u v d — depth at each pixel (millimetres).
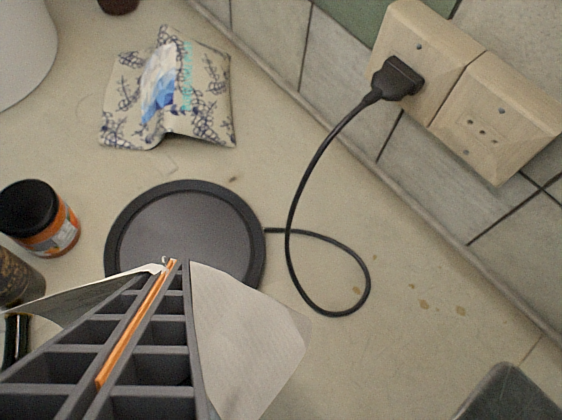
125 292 131
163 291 131
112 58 625
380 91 362
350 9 430
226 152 565
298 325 232
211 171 551
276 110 602
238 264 482
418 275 506
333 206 540
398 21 354
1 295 398
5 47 513
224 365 182
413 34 350
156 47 576
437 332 478
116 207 520
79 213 514
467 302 495
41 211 427
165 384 105
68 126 568
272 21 549
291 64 574
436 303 492
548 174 364
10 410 90
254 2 554
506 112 326
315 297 487
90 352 102
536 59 314
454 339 475
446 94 362
